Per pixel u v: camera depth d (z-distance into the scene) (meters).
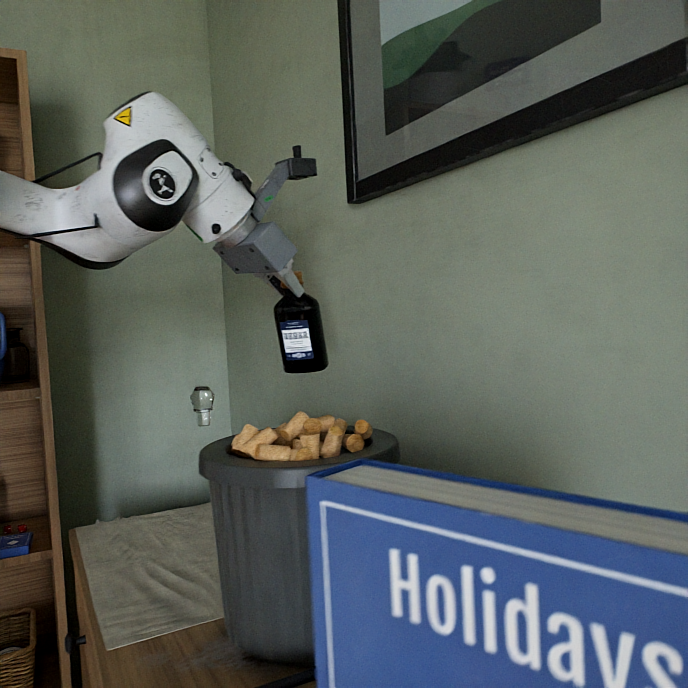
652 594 0.212
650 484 0.578
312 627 0.722
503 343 0.743
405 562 0.286
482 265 0.768
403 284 0.929
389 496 0.290
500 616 0.254
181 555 1.114
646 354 0.573
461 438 0.828
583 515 0.256
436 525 0.272
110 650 0.805
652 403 0.570
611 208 0.596
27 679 1.313
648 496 0.581
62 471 1.585
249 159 1.497
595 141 0.607
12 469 1.511
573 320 0.646
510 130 0.674
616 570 0.220
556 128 0.635
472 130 0.732
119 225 0.659
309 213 1.211
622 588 0.219
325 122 1.123
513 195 0.712
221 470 0.725
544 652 0.241
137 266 1.659
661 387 0.561
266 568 0.719
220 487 0.748
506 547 0.249
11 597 1.515
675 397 0.550
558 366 0.668
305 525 0.710
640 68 0.531
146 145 0.671
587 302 0.629
